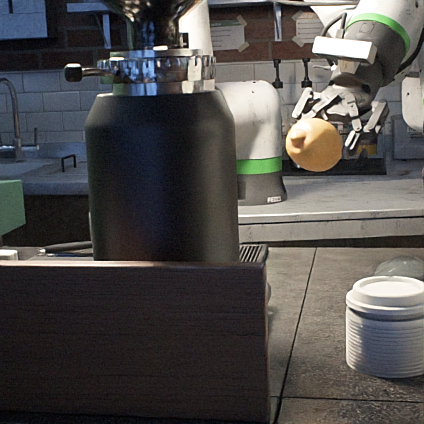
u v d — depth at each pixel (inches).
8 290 30.34
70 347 30.32
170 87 32.71
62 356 30.45
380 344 33.11
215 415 29.77
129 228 32.67
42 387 30.86
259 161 65.67
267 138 65.58
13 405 31.24
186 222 32.54
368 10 49.54
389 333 32.90
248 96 64.23
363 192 70.03
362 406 30.60
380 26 48.74
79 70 32.05
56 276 29.87
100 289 29.65
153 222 32.38
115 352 30.02
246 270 28.49
